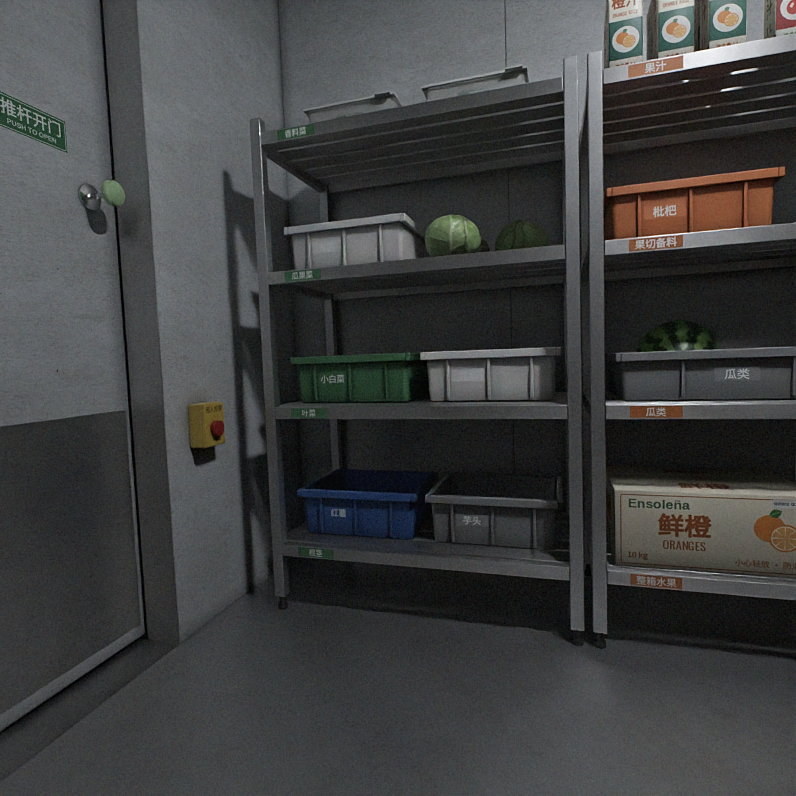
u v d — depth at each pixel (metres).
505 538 1.400
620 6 1.166
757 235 1.096
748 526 1.172
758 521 1.165
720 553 1.192
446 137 1.465
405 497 1.458
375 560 1.412
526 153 1.602
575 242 1.202
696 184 1.191
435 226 1.387
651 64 1.129
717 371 1.191
